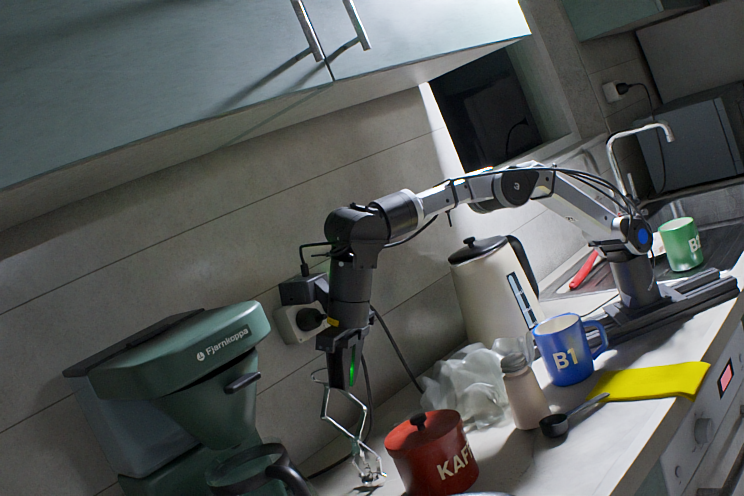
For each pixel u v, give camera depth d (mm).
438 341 1478
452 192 978
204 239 1155
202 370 723
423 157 1527
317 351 1273
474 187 988
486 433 1037
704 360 959
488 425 1061
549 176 1053
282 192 1270
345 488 1048
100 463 988
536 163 1043
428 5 1107
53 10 695
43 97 681
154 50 774
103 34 733
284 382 1218
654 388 920
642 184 2231
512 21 1267
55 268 985
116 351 854
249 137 1215
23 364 935
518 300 1247
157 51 776
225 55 837
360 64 985
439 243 1521
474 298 1258
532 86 2204
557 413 998
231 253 1185
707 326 1044
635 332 1135
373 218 901
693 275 1209
